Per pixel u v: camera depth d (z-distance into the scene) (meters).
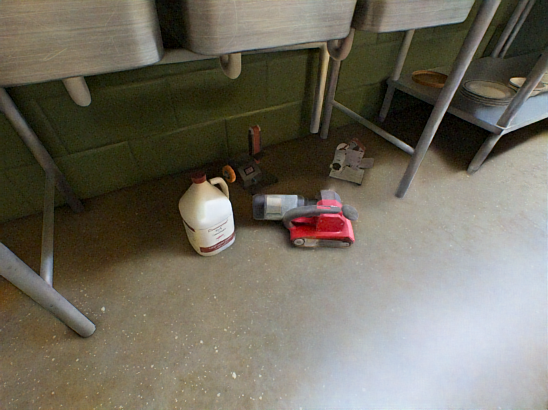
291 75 1.198
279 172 1.245
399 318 0.774
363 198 1.129
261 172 1.219
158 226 1.007
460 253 0.938
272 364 0.687
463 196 1.148
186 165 1.236
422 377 0.669
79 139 0.954
